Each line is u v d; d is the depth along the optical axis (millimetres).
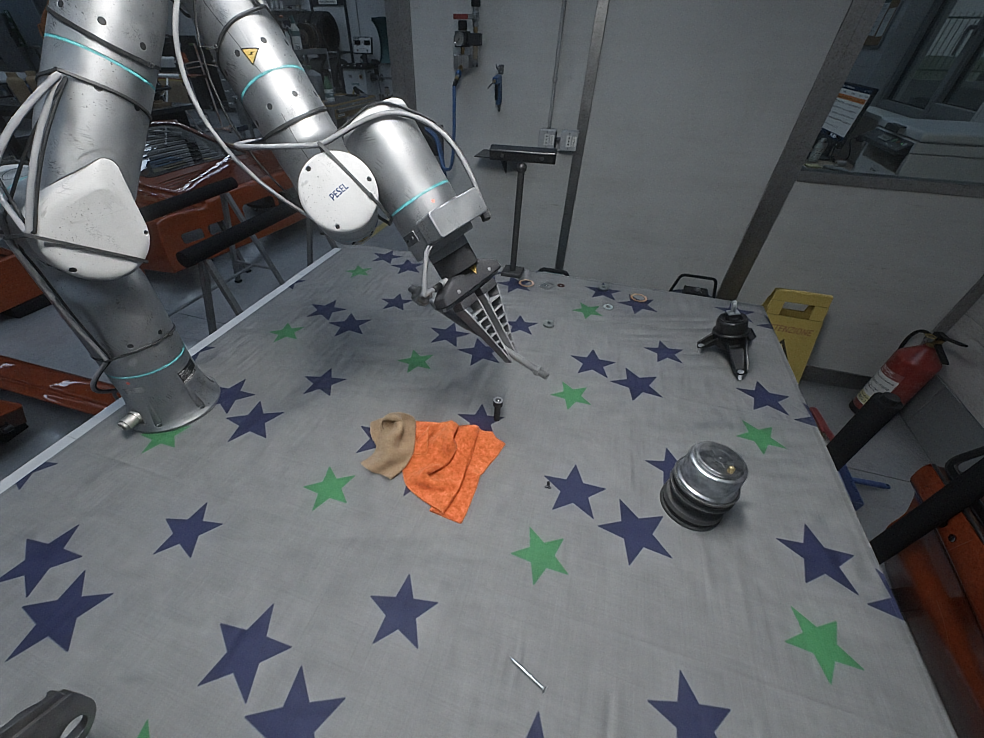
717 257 1947
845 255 1777
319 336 976
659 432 754
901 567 1195
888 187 1588
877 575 558
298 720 434
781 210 1751
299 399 810
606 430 756
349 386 841
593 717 439
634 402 814
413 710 442
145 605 519
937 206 1582
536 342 968
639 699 451
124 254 539
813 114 1525
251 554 570
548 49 1666
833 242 1762
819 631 505
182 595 528
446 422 723
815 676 469
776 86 1519
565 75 1701
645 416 785
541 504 636
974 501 958
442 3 1684
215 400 796
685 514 600
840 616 518
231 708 441
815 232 1760
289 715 437
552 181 1973
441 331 998
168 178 2908
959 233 1611
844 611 523
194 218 2598
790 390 847
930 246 1664
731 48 1495
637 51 1583
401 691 454
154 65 508
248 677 462
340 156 504
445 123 1966
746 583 548
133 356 655
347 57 8051
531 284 1189
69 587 534
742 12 1431
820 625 510
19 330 2440
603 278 2192
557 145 1871
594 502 640
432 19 1728
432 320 1036
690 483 574
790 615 518
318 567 558
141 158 545
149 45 501
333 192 509
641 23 1531
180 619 507
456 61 1717
